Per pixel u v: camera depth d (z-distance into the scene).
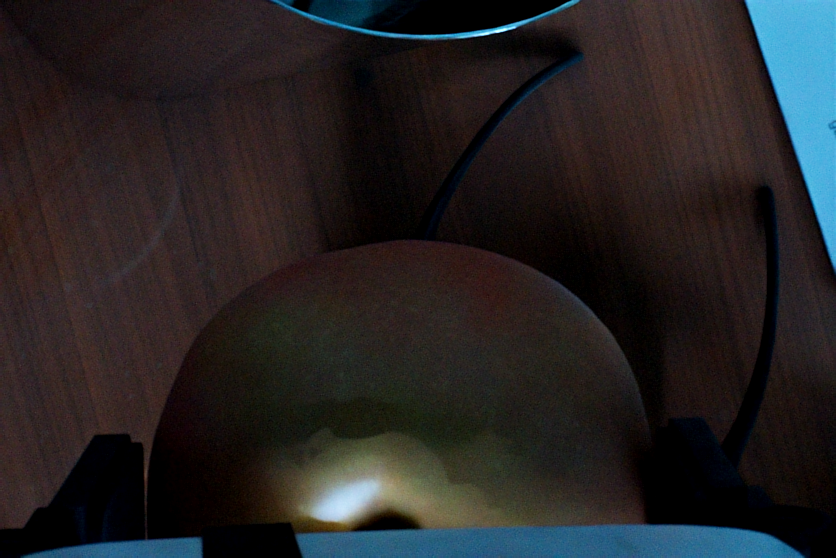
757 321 0.669
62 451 0.574
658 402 0.651
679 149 0.665
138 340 0.586
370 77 0.624
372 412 0.252
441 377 0.254
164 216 0.593
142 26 0.444
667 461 0.268
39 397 0.573
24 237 0.576
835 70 0.690
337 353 0.260
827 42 0.690
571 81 0.651
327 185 0.614
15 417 0.570
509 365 0.258
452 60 0.635
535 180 0.642
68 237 0.581
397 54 0.628
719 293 0.665
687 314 0.659
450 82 0.634
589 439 0.259
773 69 0.680
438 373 0.255
